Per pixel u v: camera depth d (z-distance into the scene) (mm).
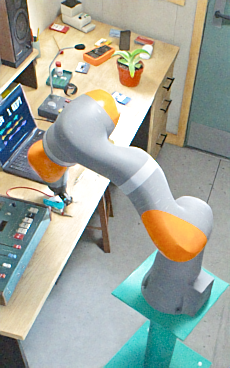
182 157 3402
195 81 3095
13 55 1962
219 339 2558
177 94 3142
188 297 1634
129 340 2416
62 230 1808
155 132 2931
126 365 2330
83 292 2539
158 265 1567
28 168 1933
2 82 1939
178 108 3226
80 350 2337
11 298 1587
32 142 2029
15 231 1656
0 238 1624
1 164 1888
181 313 1685
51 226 1808
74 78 2410
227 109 3165
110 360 2327
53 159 1423
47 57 2465
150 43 2755
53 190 1729
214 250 2936
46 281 1658
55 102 2194
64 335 2365
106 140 1259
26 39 2018
